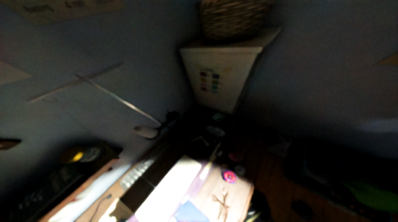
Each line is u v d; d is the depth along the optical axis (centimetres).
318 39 36.7
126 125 41.3
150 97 43.8
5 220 21.4
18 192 25.6
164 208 25.0
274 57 48.6
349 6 28.4
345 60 38.1
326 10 30.7
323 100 55.6
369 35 31.0
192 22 41.3
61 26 18.7
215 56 35.1
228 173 43.7
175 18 34.9
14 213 22.0
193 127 67.6
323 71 44.3
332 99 52.8
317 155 80.9
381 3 26.0
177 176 29.6
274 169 95.7
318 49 39.0
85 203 45.1
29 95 19.7
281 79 56.6
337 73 42.6
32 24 16.5
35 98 15.1
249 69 33.2
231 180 41.8
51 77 20.6
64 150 28.8
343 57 37.7
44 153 25.7
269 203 80.7
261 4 24.2
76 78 23.5
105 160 29.9
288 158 99.2
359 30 31.0
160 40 34.6
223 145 55.5
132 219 25.1
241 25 27.8
